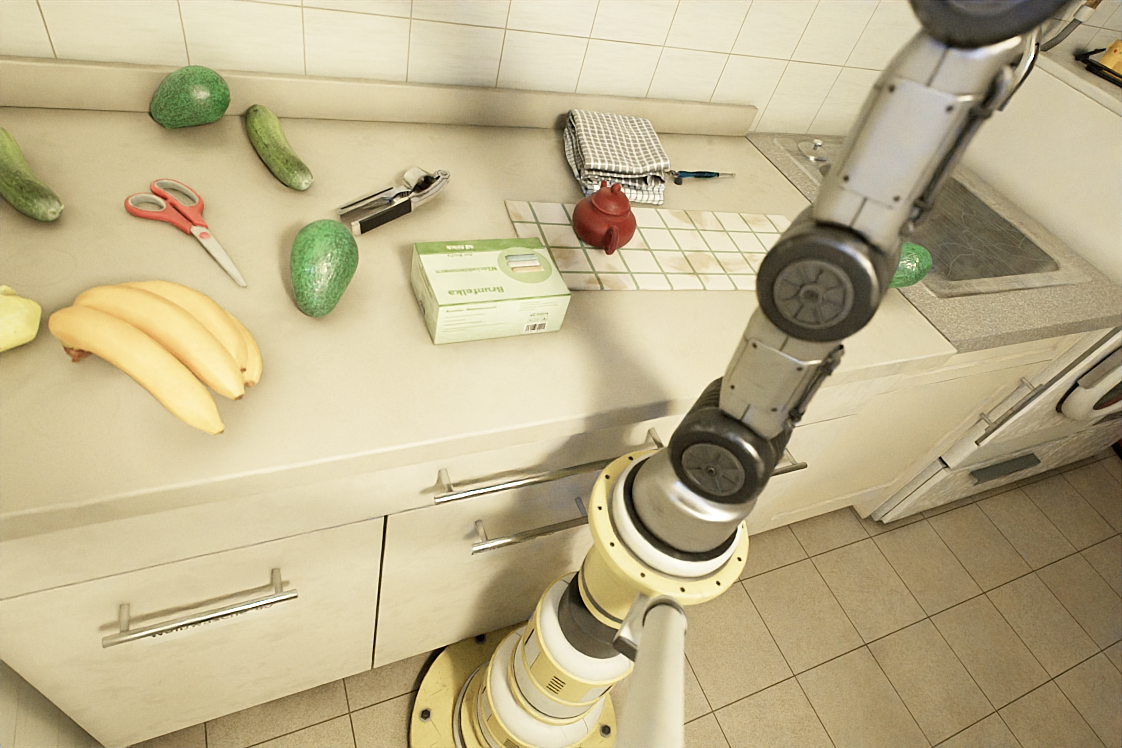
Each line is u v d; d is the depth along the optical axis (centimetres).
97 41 81.1
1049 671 172.2
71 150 78.7
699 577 62.9
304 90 92.8
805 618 164.5
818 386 47.3
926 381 120.7
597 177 98.6
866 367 89.7
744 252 101.0
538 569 114.5
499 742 107.7
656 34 109.1
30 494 50.8
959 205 145.1
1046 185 139.5
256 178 83.9
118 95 84.6
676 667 39.0
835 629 164.6
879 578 178.7
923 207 36.9
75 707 87.7
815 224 40.4
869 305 39.4
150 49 83.9
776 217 111.3
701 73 118.6
